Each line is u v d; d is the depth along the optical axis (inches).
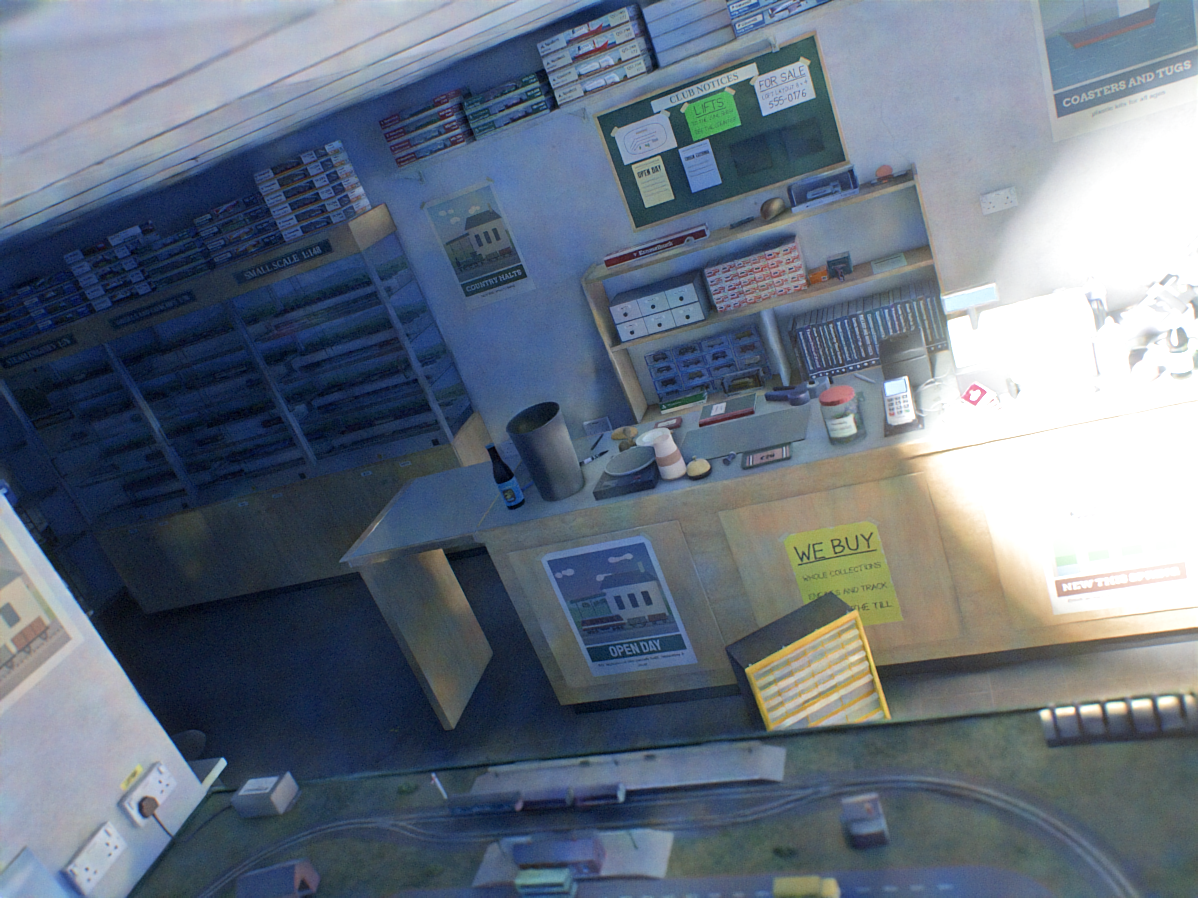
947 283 174.41
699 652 133.70
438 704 154.34
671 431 138.23
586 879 73.27
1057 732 69.69
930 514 115.06
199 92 62.89
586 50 159.32
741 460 120.83
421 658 152.13
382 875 82.36
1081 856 60.58
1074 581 114.50
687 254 183.34
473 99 167.88
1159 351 108.32
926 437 110.12
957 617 120.83
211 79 58.90
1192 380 100.30
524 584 135.73
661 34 159.78
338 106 155.07
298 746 168.73
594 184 181.90
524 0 94.74
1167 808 61.43
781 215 170.39
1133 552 110.94
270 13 43.61
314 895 83.19
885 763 73.23
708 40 158.59
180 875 92.63
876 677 118.22
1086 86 154.49
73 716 91.04
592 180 181.63
